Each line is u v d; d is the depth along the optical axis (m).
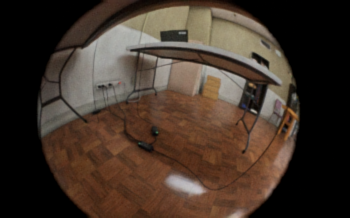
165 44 0.629
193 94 2.165
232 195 0.286
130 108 1.062
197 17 1.535
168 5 0.120
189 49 0.607
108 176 0.335
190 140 0.737
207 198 0.303
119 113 0.915
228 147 0.697
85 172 0.285
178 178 0.422
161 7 0.132
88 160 0.361
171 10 1.058
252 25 0.860
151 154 0.550
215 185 0.376
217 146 0.701
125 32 0.740
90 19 0.102
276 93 1.503
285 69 0.838
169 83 2.211
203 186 0.377
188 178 0.426
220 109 1.668
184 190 0.356
